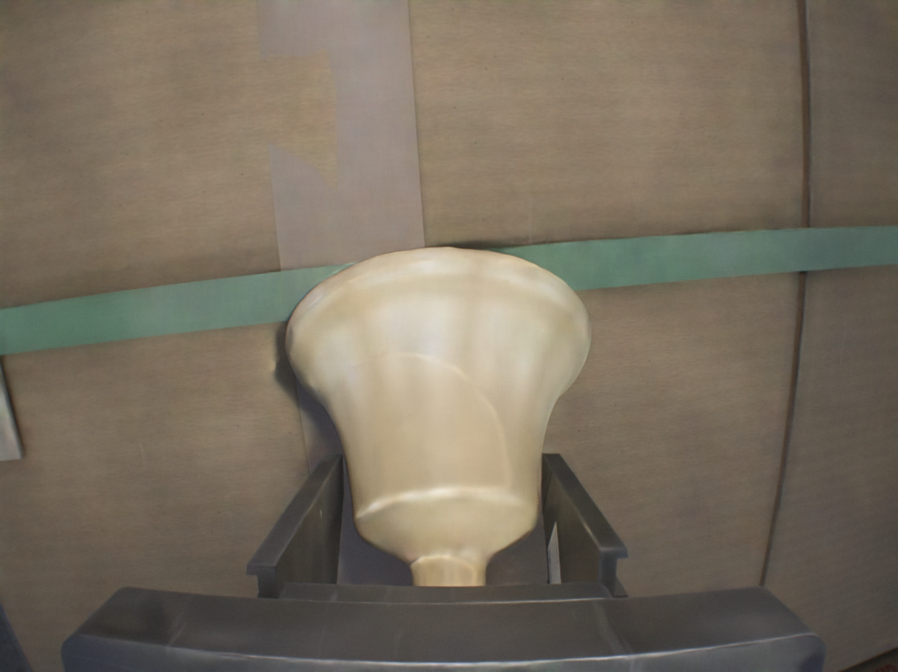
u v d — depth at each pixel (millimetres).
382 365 171
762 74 247
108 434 249
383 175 237
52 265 225
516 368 175
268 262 239
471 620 93
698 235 249
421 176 240
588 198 252
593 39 234
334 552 167
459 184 243
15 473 246
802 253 259
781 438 302
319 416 260
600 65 237
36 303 220
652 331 273
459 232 249
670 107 246
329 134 229
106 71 208
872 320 291
